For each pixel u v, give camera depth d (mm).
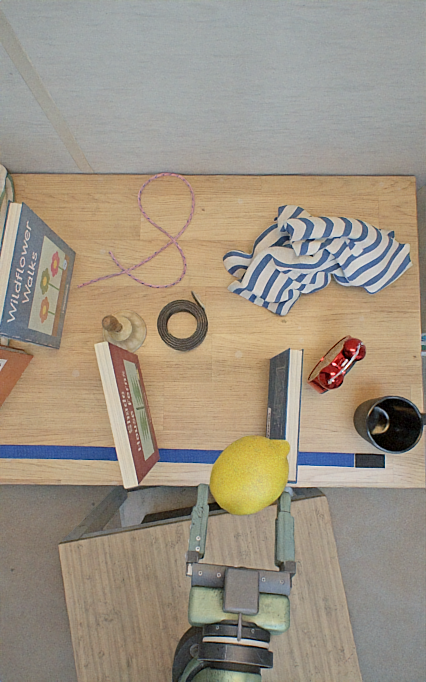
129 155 861
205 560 964
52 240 787
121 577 962
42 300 780
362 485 870
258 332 897
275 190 922
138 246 913
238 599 427
